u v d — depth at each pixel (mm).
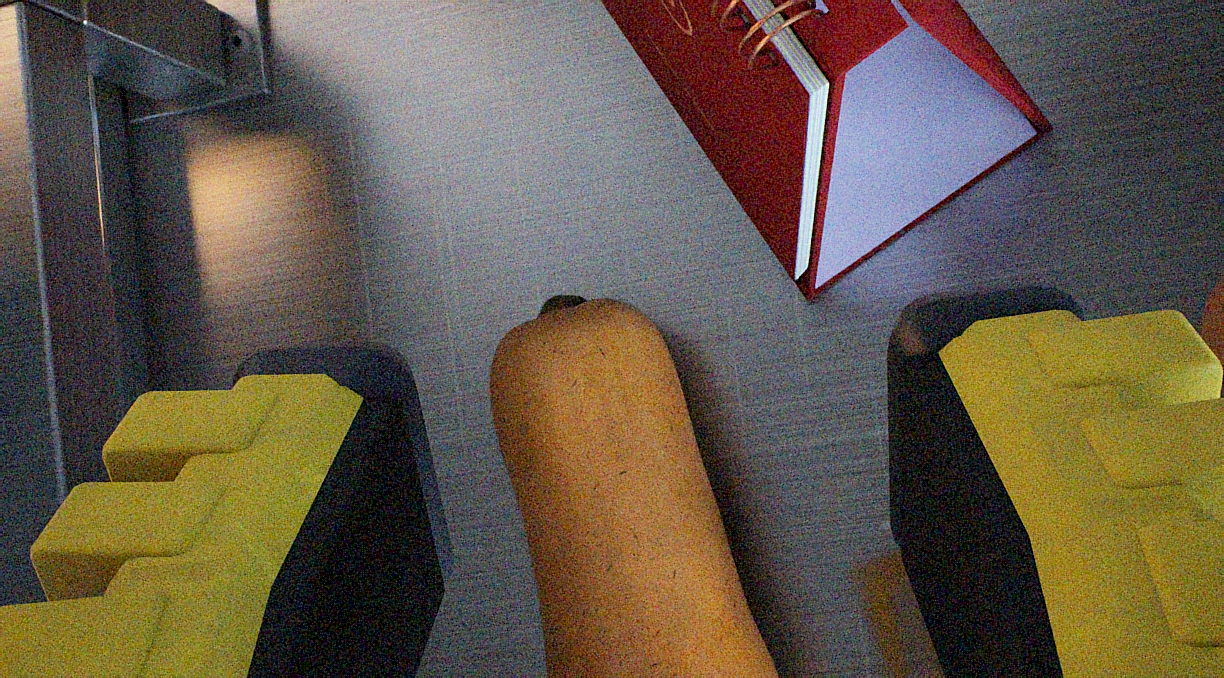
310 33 444
